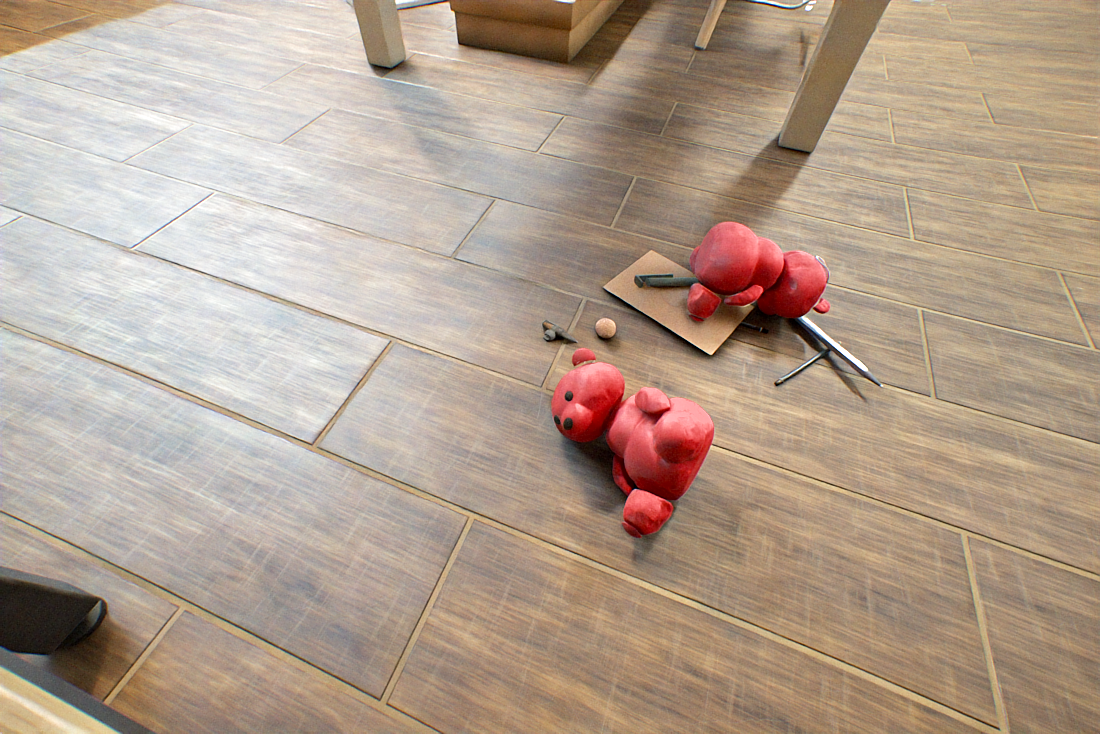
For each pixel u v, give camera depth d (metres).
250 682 0.346
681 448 0.345
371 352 0.537
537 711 0.339
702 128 0.881
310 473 0.446
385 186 0.740
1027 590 0.398
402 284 0.606
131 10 1.168
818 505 0.438
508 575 0.395
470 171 0.771
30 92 0.892
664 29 1.201
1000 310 0.602
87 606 0.351
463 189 0.740
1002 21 1.262
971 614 0.385
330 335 0.551
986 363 0.548
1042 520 0.435
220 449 0.459
